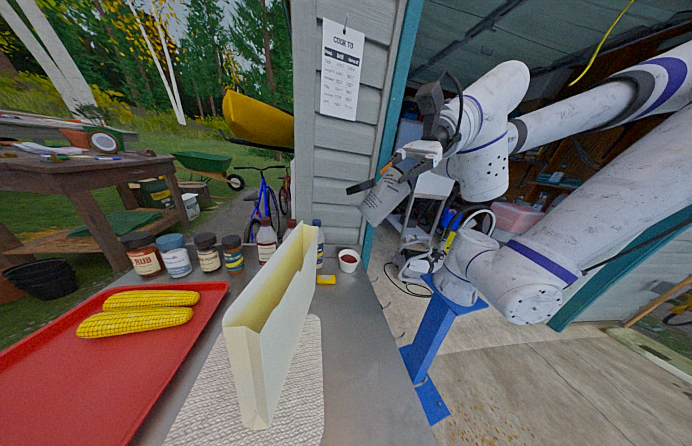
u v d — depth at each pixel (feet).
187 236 7.289
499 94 1.098
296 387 1.139
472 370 4.354
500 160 1.253
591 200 1.555
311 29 1.595
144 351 1.232
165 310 1.347
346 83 1.832
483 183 1.343
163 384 1.045
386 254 8.429
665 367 5.645
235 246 1.791
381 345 1.476
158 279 1.745
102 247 5.034
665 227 4.548
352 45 1.722
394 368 1.340
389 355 1.416
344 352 1.380
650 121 6.485
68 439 0.944
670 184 1.374
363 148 2.161
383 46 1.825
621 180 1.484
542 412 3.956
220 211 9.721
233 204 10.833
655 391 5.009
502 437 3.461
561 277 1.603
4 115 8.221
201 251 1.751
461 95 0.970
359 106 1.959
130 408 1.019
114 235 5.201
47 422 0.988
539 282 1.639
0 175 4.074
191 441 0.929
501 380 4.301
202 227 8.038
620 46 5.325
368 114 2.014
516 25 4.928
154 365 1.173
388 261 7.917
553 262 1.605
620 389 4.817
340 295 1.881
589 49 5.598
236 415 1.009
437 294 2.603
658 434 4.215
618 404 4.499
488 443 3.346
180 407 1.033
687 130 1.383
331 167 2.168
